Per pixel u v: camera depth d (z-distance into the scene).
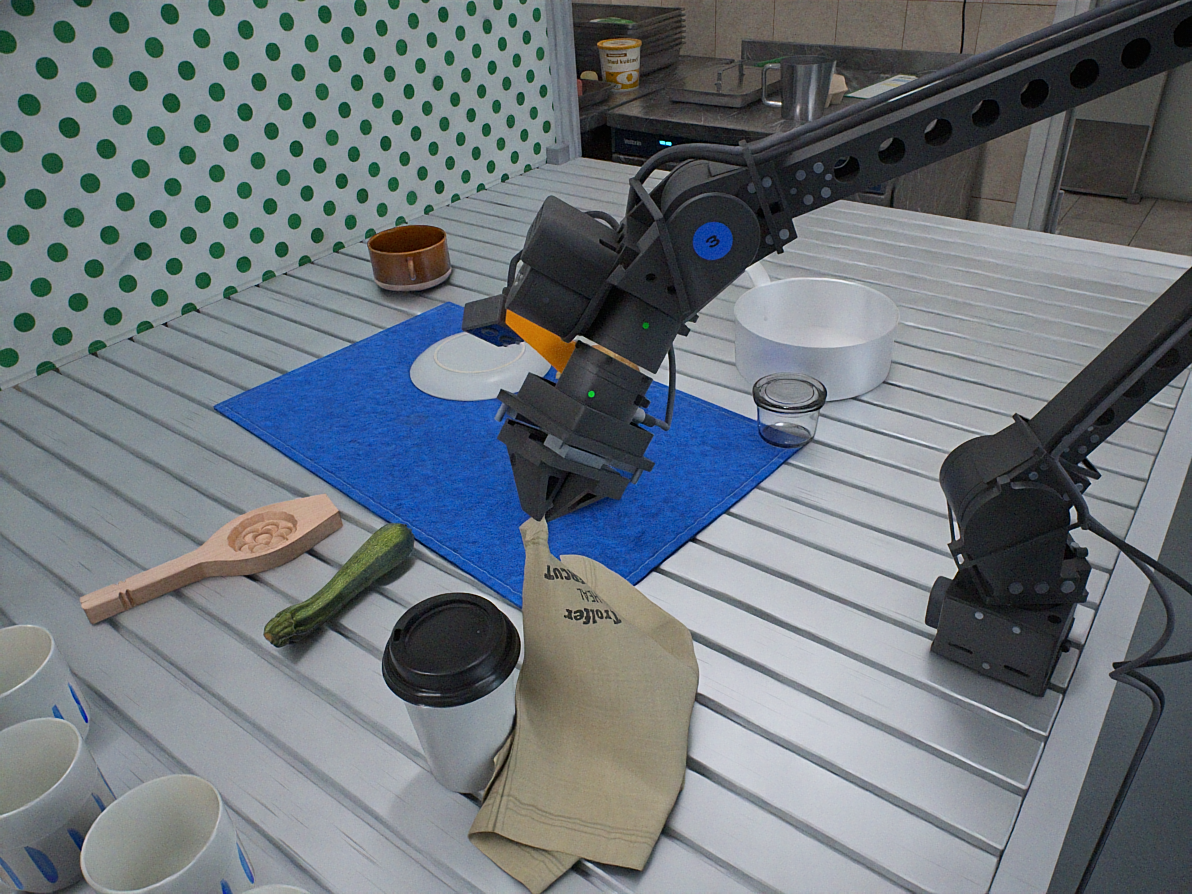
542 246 0.543
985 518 0.637
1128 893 1.464
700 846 0.614
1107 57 0.491
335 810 0.649
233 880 0.559
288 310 1.386
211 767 0.685
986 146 2.661
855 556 0.850
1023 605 0.696
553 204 0.561
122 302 1.309
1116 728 1.730
